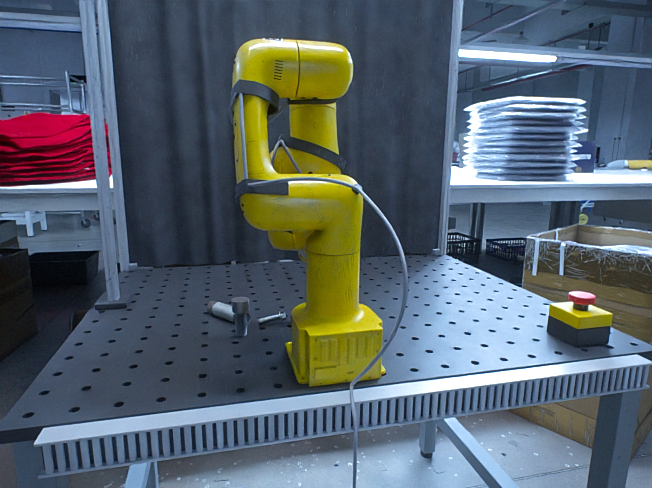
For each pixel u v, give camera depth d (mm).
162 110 1155
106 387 587
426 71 1287
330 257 604
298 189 579
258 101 585
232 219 1259
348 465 1449
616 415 744
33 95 7676
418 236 1396
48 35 7551
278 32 1167
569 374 640
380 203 1339
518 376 631
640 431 1496
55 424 508
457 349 721
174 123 1156
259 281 1080
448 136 1304
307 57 606
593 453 794
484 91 18591
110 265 887
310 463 1457
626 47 8457
